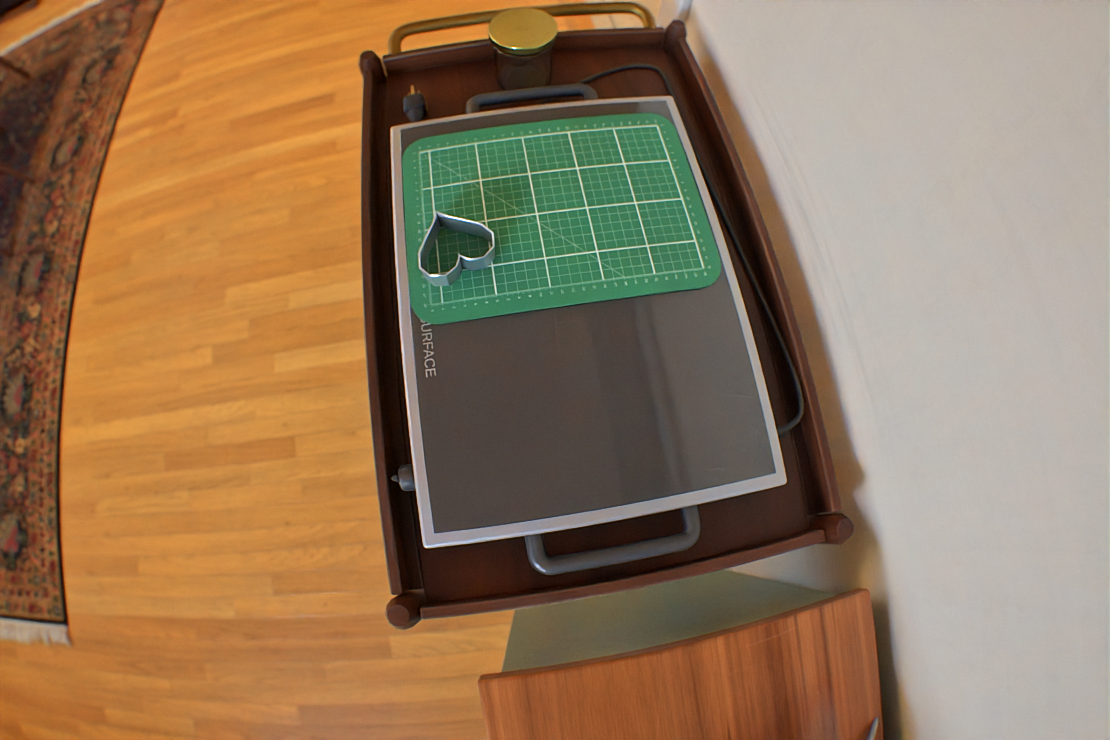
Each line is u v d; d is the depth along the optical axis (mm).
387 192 584
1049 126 205
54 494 1200
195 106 1588
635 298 490
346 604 1153
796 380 498
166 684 1072
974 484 320
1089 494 211
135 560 1163
